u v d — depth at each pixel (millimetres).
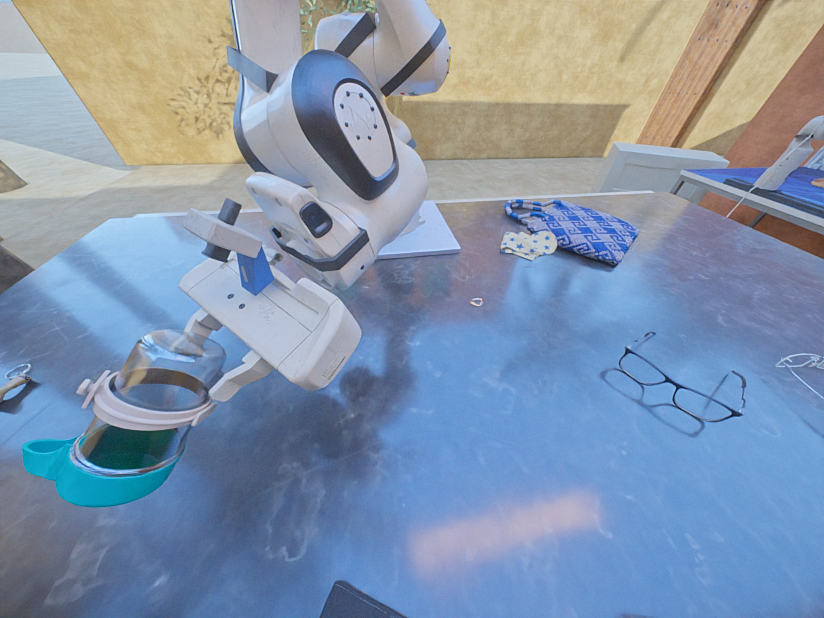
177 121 3549
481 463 315
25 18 2774
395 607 230
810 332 493
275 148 243
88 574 239
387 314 495
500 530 271
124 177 3431
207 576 240
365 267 289
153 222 723
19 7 2722
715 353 449
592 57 3902
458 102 3982
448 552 257
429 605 232
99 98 3271
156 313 478
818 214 1313
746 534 275
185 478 294
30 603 227
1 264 1313
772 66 4443
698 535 273
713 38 4112
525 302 529
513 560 255
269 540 259
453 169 4140
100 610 224
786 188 1621
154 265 582
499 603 234
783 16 3985
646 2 3589
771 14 3941
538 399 377
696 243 737
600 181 2430
